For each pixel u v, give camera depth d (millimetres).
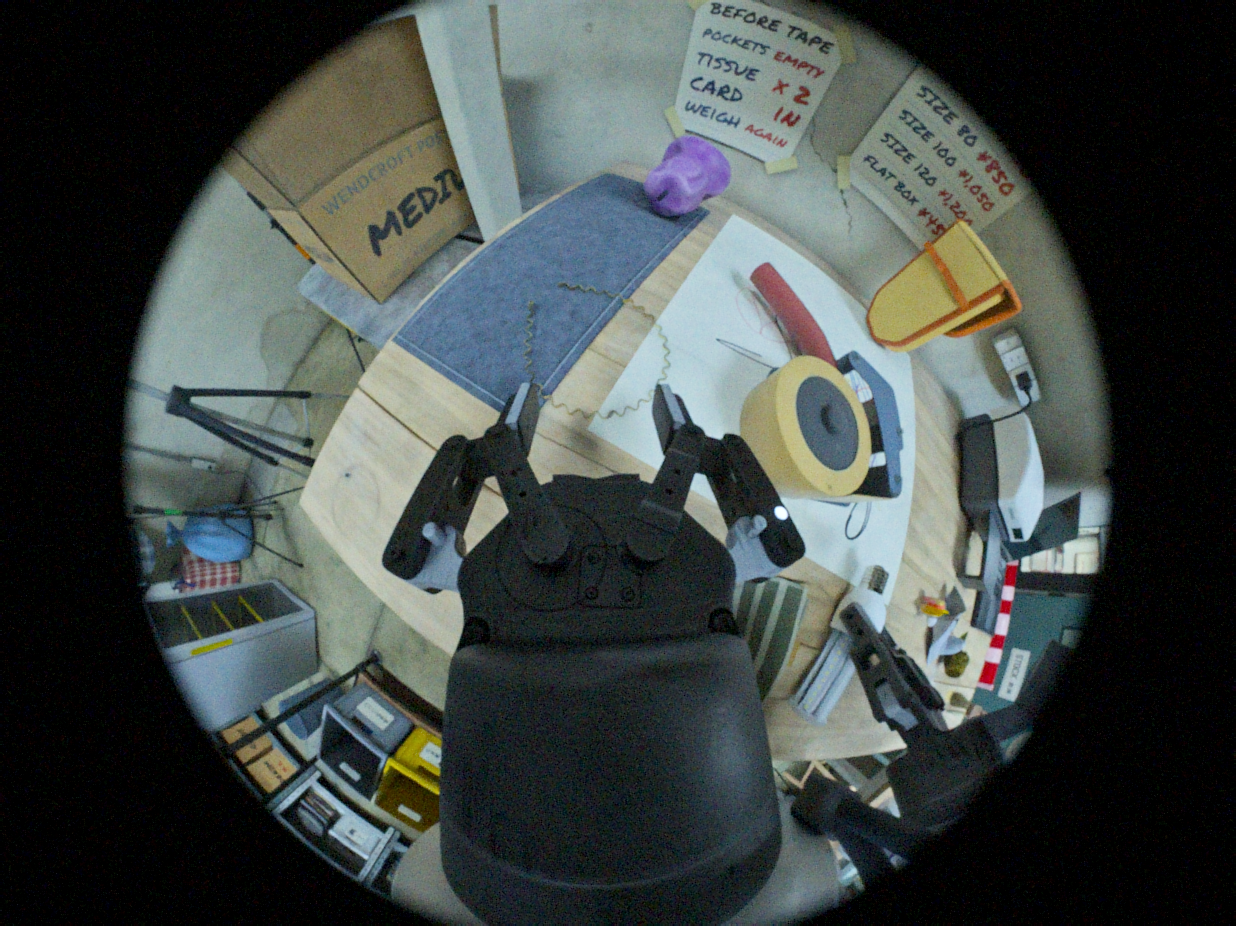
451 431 173
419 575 60
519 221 227
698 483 184
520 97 196
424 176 190
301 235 141
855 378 231
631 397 192
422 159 167
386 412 171
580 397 189
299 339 901
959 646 147
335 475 153
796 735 145
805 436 145
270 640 419
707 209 269
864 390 230
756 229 271
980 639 187
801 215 247
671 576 61
